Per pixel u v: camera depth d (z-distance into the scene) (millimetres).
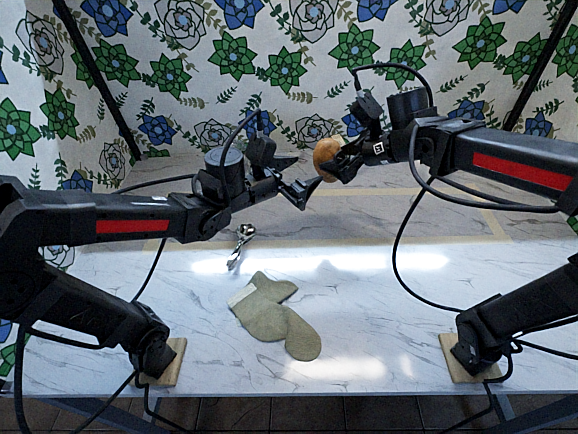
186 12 762
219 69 863
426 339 600
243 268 739
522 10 755
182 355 598
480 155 374
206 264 753
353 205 868
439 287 677
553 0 739
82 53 817
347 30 790
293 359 588
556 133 808
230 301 664
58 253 727
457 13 760
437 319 627
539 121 865
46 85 707
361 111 520
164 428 1205
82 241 339
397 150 511
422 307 646
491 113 958
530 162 320
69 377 586
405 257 736
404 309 646
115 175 956
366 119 521
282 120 980
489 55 832
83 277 745
